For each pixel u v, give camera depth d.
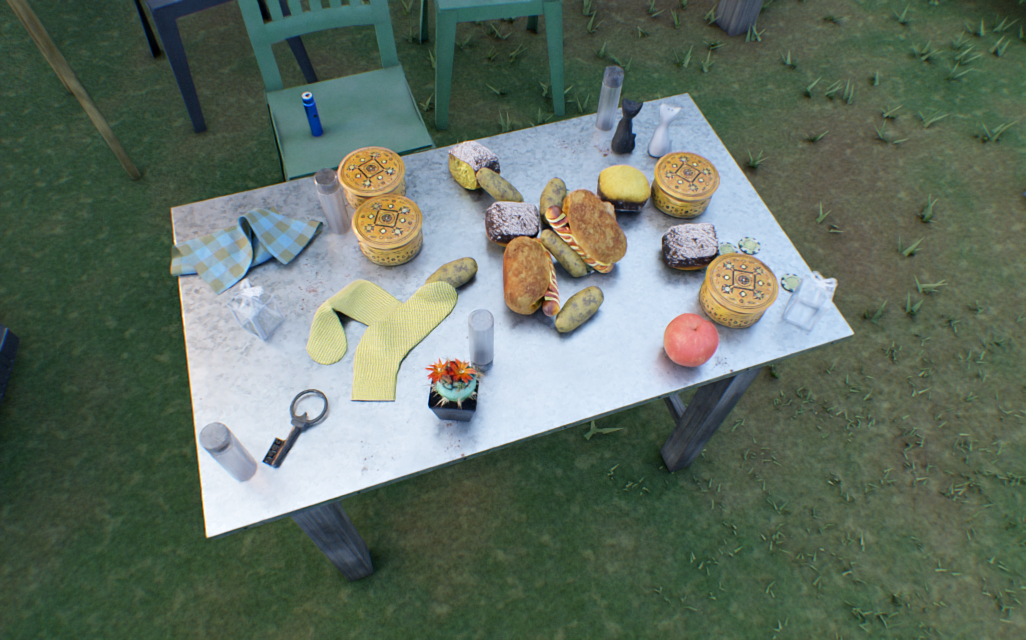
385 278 1.169
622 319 1.138
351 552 1.397
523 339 1.113
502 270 1.184
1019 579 1.631
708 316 1.145
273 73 1.798
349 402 1.047
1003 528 1.694
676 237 1.160
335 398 1.050
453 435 1.023
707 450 1.781
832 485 1.741
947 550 1.662
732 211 1.268
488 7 2.066
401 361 1.087
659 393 1.068
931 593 1.609
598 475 1.739
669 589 1.599
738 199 1.284
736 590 1.602
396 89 1.856
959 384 1.902
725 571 1.623
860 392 1.881
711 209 1.269
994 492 1.742
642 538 1.659
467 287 1.164
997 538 1.681
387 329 1.099
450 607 1.567
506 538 1.651
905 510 1.711
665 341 1.069
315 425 1.026
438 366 0.921
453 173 1.284
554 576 1.608
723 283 1.106
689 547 1.651
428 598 1.576
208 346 1.092
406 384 1.066
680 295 1.166
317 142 1.748
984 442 1.813
